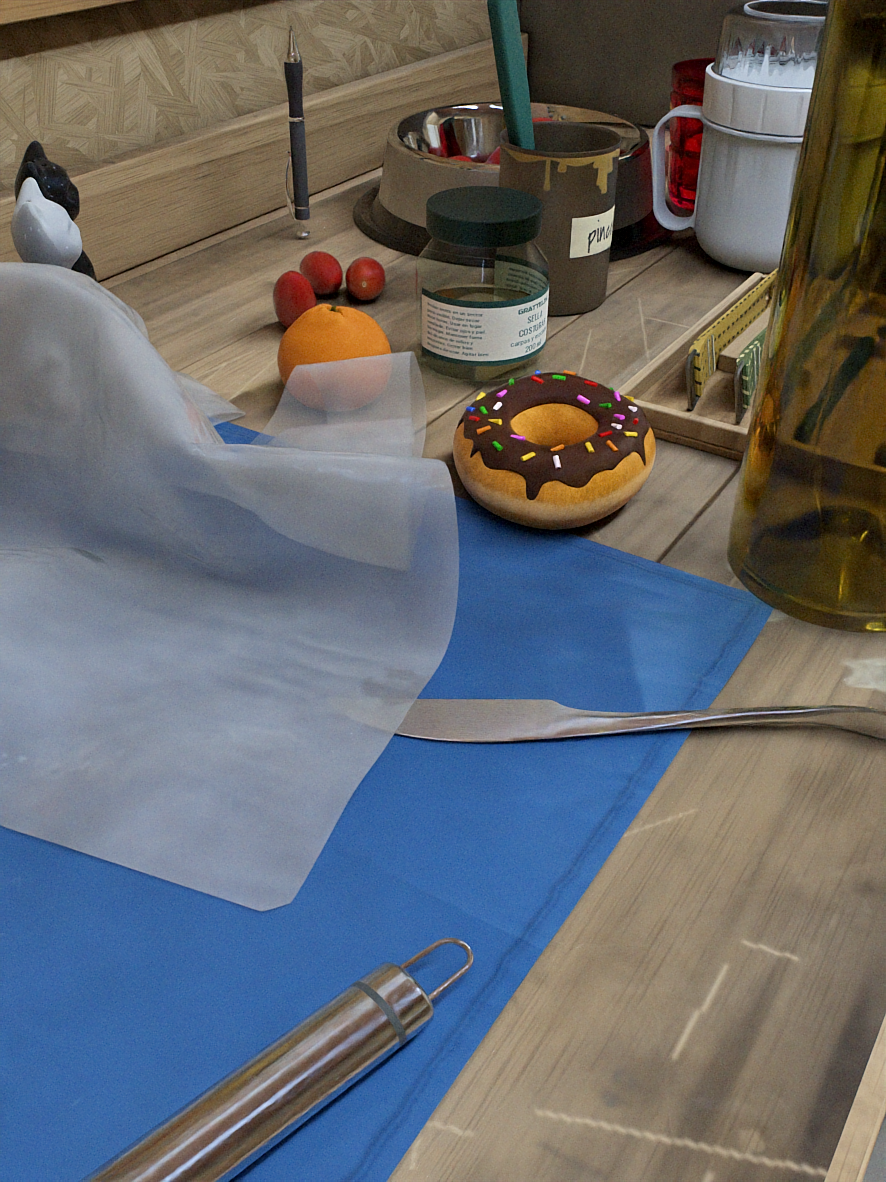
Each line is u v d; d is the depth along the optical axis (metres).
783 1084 0.306
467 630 0.464
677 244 0.846
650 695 0.432
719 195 0.767
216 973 0.331
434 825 0.379
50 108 0.718
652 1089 0.305
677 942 0.343
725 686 0.439
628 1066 0.310
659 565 0.503
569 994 0.329
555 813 0.384
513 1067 0.310
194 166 0.809
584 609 0.476
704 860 0.369
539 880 0.361
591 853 0.370
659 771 0.400
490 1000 0.325
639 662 0.448
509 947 0.339
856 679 0.444
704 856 0.371
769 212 0.754
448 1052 0.312
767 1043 0.316
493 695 0.431
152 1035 0.315
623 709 0.426
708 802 0.390
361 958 0.336
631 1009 0.325
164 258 0.811
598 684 0.437
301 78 0.785
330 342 0.591
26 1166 0.285
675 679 0.440
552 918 0.349
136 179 0.769
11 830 0.375
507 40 0.648
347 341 0.592
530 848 0.371
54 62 0.710
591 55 1.116
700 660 0.450
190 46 0.798
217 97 0.835
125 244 0.778
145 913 0.348
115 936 0.341
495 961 0.335
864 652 0.457
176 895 0.354
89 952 0.336
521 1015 0.323
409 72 0.988
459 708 0.421
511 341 0.631
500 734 0.410
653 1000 0.327
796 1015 0.323
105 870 0.362
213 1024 0.318
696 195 0.800
